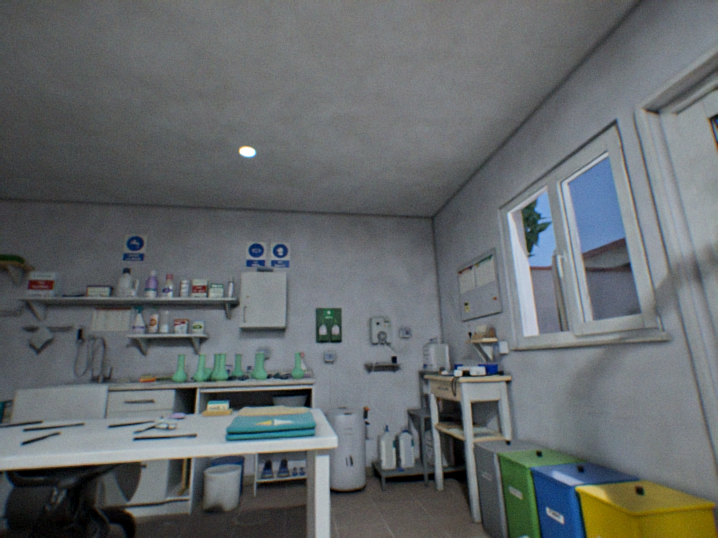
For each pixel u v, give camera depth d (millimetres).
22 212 3445
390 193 3547
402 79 2113
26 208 3459
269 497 2918
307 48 1888
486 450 2236
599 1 1679
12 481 2001
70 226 3487
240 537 2254
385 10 1694
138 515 2606
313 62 1977
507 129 2601
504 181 2756
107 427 1444
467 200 3342
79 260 3428
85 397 2639
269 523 2441
